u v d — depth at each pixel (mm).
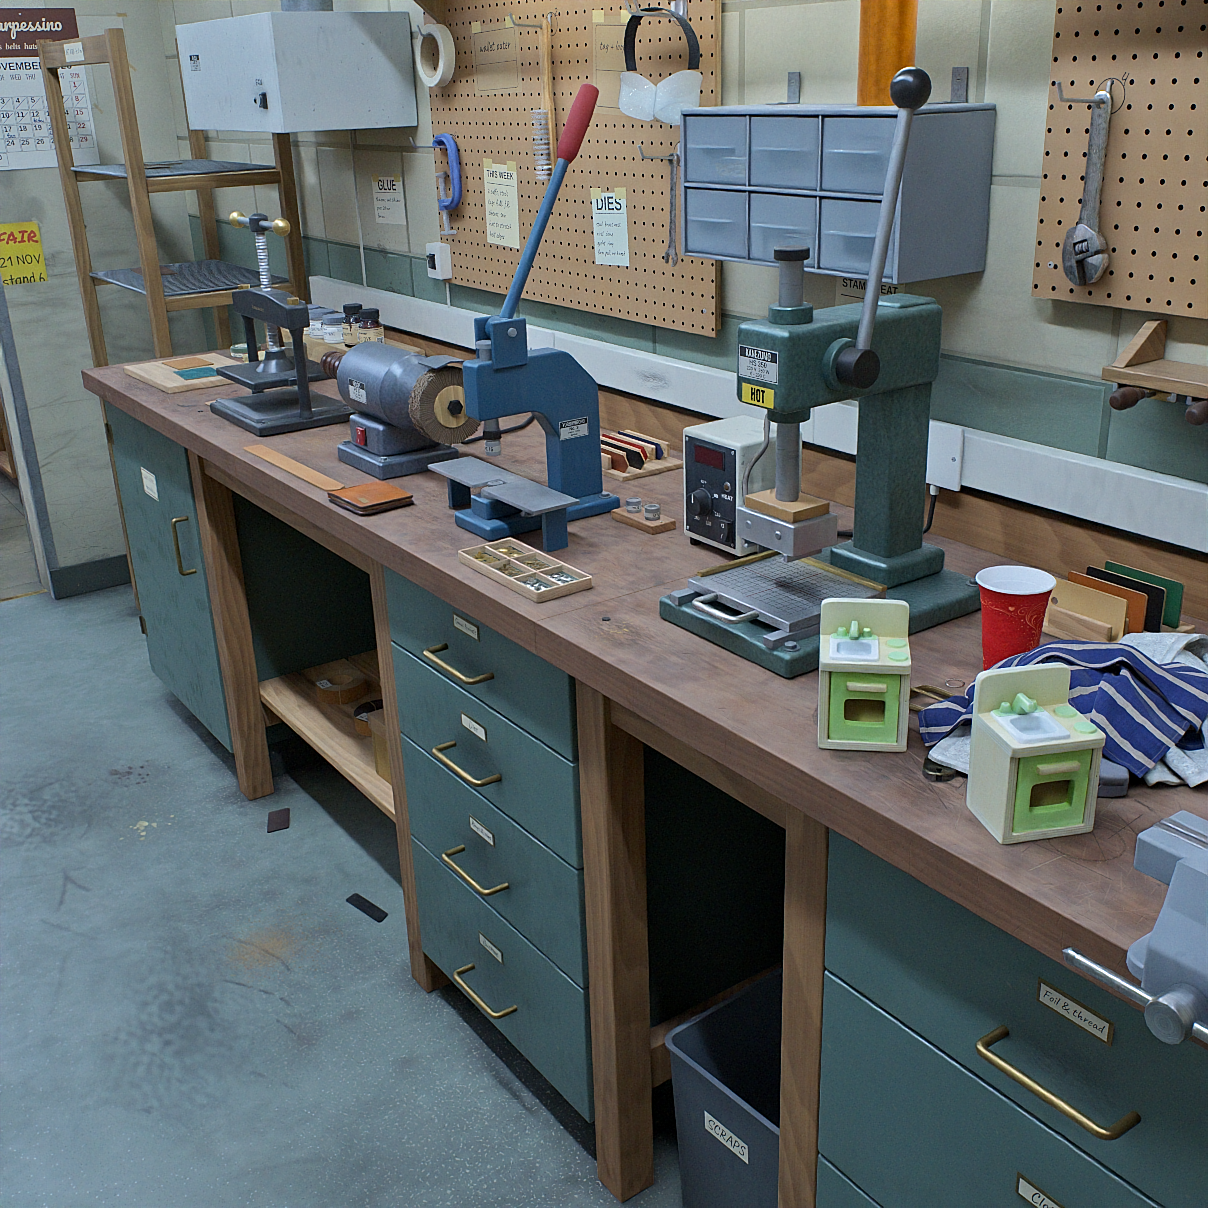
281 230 2371
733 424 1770
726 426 1762
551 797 1732
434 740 2004
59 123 3536
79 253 3658
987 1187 1207
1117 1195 1077
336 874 2669
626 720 1559
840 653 1258
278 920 2528
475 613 1707
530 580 1675
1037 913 1028
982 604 1369
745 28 1925
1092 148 1468
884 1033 1276
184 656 3094
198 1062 2166
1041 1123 1133
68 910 2581
